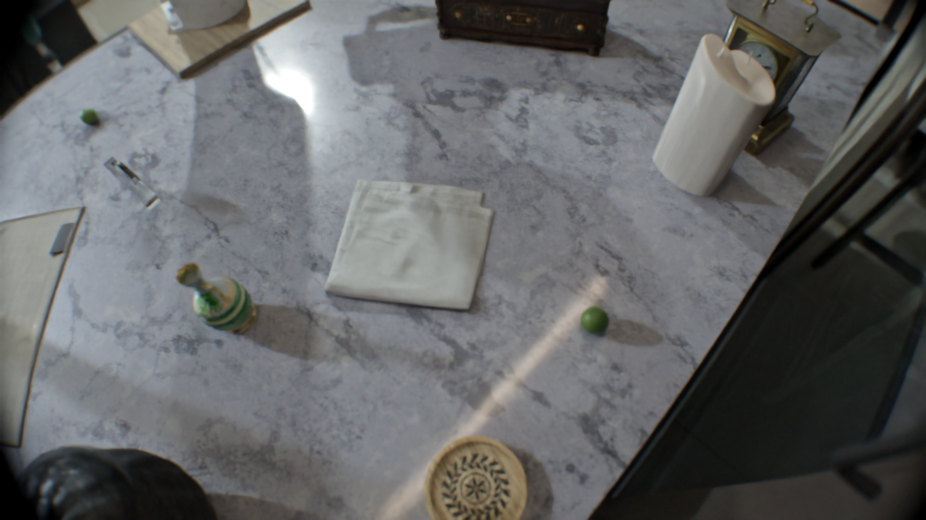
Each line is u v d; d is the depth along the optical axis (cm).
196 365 50.0
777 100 58.6
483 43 79.4
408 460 44.7
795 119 68.9
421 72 75.5
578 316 52.3
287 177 64.2
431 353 50.4
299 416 47.0
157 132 70.3
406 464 44.5
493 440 44.4
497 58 77.1
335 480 43.7
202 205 62.0
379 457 44.8
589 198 61.1
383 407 47.4
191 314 53.3
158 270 56.6
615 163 64.2
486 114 69.9
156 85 77.0
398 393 48.2
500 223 59.3
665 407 46.7
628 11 84.5
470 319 52.4
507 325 51.9
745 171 63.2
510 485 42.7
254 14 84.9
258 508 42.3
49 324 52.7
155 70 79.5
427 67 76.2
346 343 51.2
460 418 46.7
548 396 47.7
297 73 76.5
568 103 70.8
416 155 65.8
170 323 52.7
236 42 81.2
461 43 79.6
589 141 66.5
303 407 47.5
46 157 69.0
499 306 53.1
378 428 46.3
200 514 35.1
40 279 56.1
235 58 79.8
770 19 54.0
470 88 73.1
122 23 224.7
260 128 69.6
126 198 63.2
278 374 49.4
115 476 30.6
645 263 55.7
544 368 49.2
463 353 50.3
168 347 51.1
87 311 53.6
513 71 75.2
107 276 56.3
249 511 42.1
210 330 52.2
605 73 74.6
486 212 59.9
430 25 82.8
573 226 58.8
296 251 57.7
